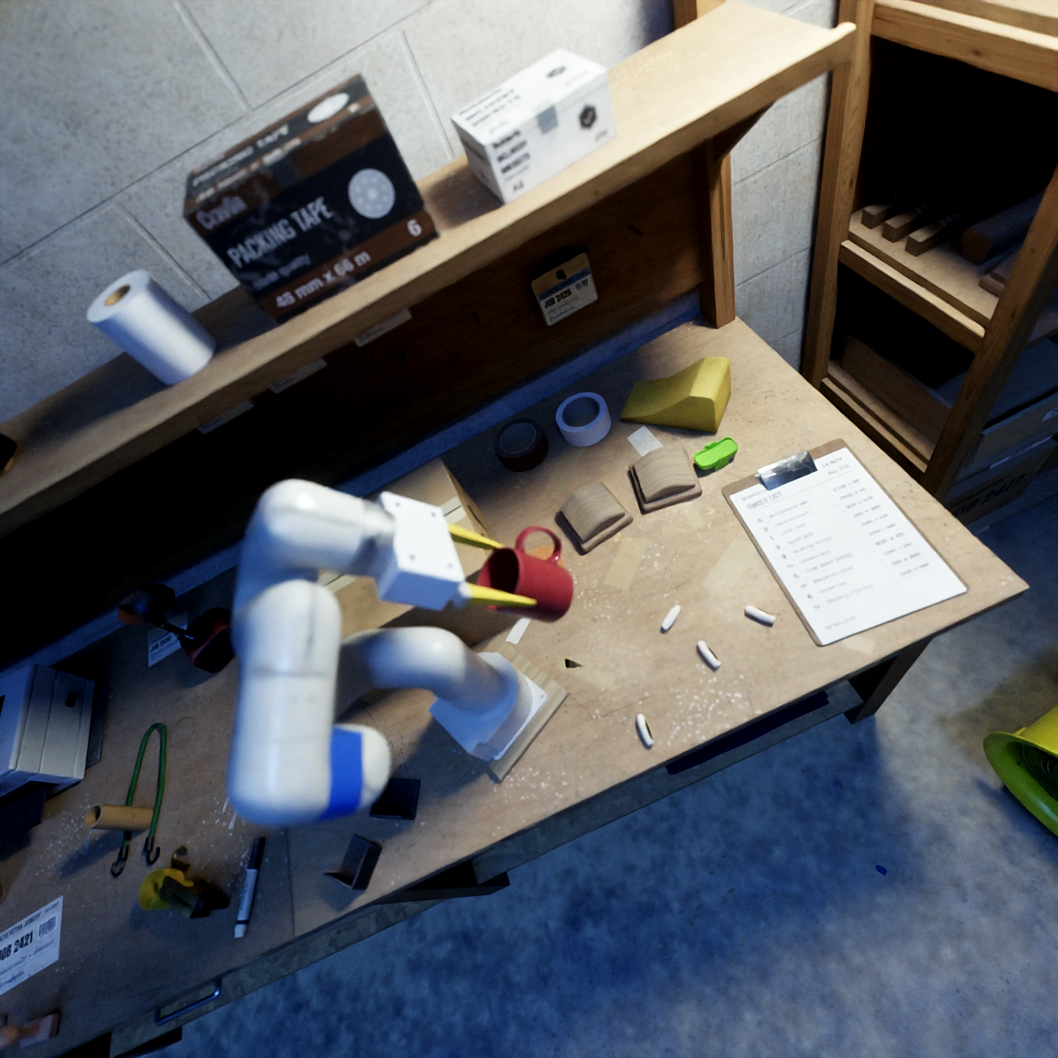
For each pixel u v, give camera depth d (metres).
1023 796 1.296
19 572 1.103
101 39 0.651
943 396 1.324
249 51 0.701
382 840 0.895
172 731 1.144
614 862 1.565
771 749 1.577
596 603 0.977
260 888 0.921
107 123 0.705
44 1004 0.944
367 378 1.046
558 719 0.899
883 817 1.422
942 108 1.064
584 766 0.851
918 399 1.262
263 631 0.469
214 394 0.669
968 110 1.087
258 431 1.051
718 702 0.834
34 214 0.747
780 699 0.809
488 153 0.632
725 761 1.383
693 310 1.254
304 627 0.474
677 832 1.551
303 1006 1.641
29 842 1.123
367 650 0.723
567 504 1.054
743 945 1.387
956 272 1.015
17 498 0.693
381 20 0.721
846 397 1.442
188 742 1.117
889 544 0.862
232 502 1.154
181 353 0.705
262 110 0.747
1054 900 1.253
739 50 0.684
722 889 1.456
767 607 0.879
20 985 0.976
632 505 1.053
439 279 0.658
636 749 0.839
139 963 0.925
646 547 1.000
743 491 0.987
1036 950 1.225
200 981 0.879
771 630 0.860
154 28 0.659
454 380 1.116
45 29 0.631
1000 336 0.891
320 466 1.162
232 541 1.299
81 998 0.928
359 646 0.729
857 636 0.817
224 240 0.624
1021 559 1.609
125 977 0.921
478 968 1.546
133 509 1.085
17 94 0.661
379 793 0.549
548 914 1.555
